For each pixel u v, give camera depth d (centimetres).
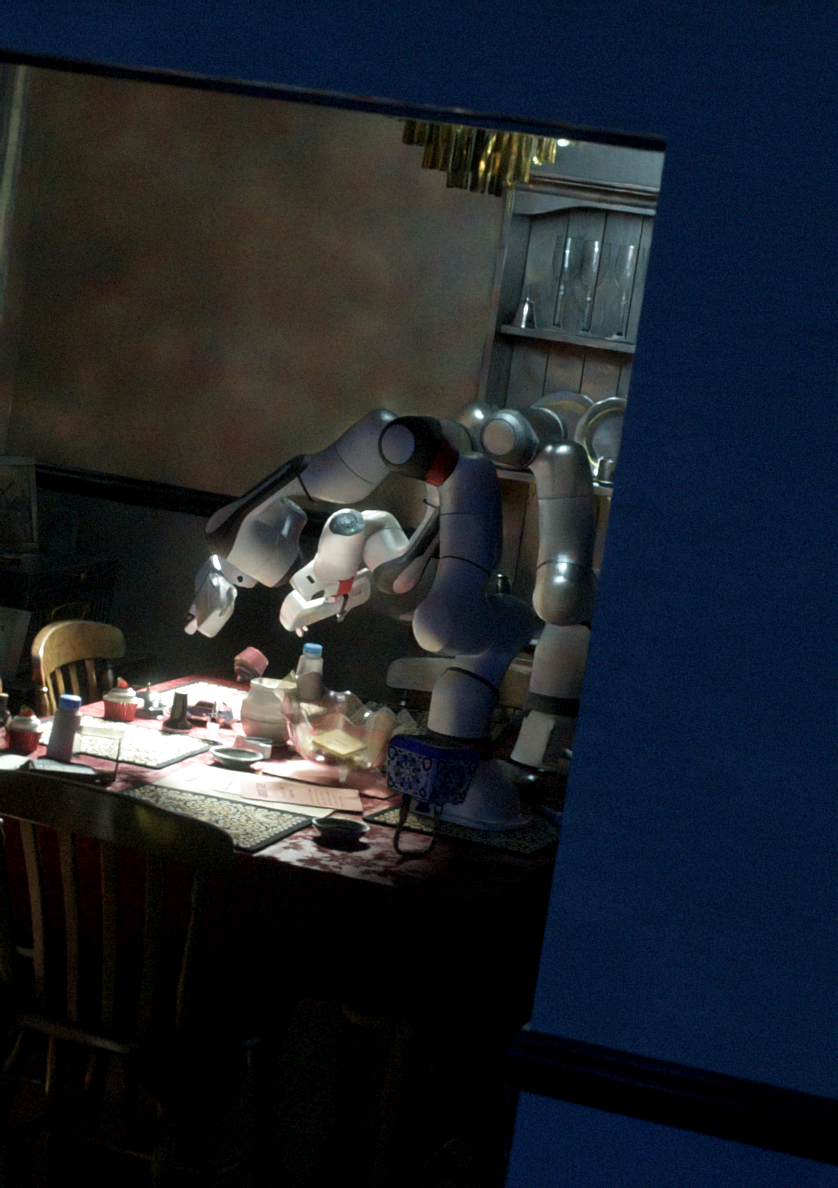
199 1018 467.8
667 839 298.3
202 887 452.5
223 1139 557.7
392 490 730.2
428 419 516.9
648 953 300.0
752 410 291.8
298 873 465.5
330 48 302.2
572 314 708.3
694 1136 300.2
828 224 287.8
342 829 491.3
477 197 716.8
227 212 737.4
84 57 310.8
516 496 716.6
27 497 721.1
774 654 293.2
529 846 501.0
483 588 510.5
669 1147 301.1
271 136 732.0
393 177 723.0
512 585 718.9
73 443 756.1
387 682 633.7
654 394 294.7
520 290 711.0
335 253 729.4
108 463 753.5
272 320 736.2
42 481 758.6
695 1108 298.1
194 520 747.5
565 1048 302.5
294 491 528.7
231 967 470.6
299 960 466.8
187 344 743.9
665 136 294.0
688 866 297.9
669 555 295.7
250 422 740.4
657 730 297.7
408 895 459.9
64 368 755.1
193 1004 460.5
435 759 473.3
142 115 742.3
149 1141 550.7
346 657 737.8
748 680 294.3
